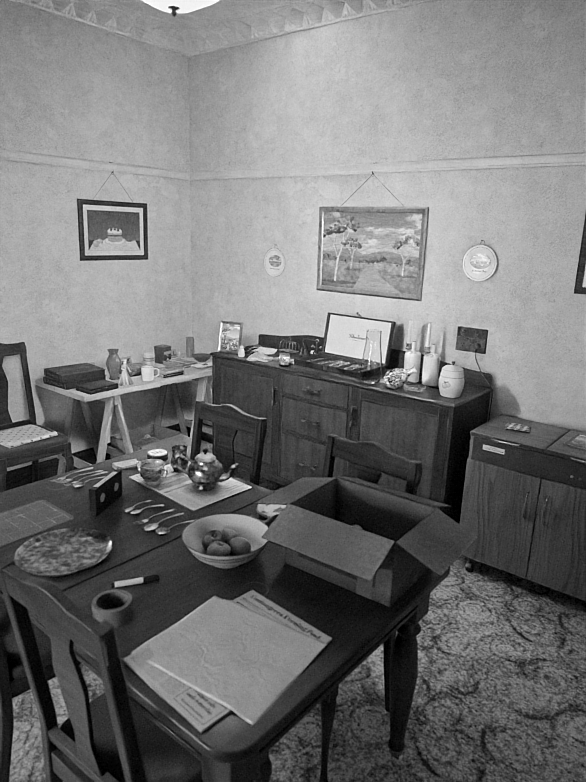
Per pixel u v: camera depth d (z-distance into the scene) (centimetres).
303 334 423.8
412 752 210.0
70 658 127.9
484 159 320.7
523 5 297.3
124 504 219.1
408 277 363.2
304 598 166.5
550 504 283.5
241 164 431.4
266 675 136.1
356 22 355.2
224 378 410.1
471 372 344.9
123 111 412.6
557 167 300.9
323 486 194.0
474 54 316.2
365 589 167.1
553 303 313.9
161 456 258.6
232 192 441.8
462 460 328.4
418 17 331.4
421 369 364.9
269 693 131.2
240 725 123.1
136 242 439.8
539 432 303.8
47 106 372.4
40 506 214.9
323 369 362.0
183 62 442.2
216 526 194.1
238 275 453.2
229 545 181.5
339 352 389.3
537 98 301.0
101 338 433.6
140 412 473.7
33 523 202.5
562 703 234.5
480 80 316.7
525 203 313.7
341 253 390.2
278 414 383.4
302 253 411.4
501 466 295.5
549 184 304.7
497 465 296.7
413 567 172.3
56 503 218.1
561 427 313.1
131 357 457.0
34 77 363.1
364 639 150.5
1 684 174.5
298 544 165.2
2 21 343.6
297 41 383.2
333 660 142.8
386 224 365.6
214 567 180.3
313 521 170.6
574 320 308.9
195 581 172.8
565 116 294.5
